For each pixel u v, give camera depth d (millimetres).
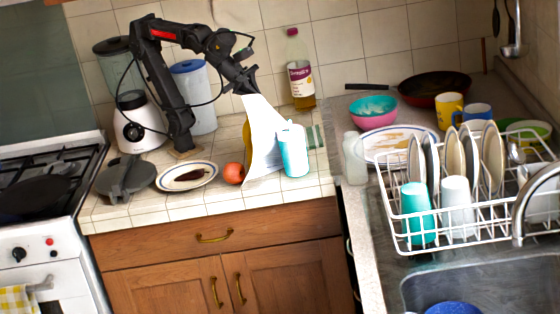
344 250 2207
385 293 1556
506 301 1626
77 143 2586
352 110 2323
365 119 2238
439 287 1615
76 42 2530
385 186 1965
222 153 2349
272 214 2154
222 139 2449
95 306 2228
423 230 1648
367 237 1766
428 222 1647
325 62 2560
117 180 2163
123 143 2453
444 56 2550
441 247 1635
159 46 2300
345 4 2473
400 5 2474
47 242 2120
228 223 2167
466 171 1799
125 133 2422
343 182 2032
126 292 2273
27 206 2172
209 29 2124
